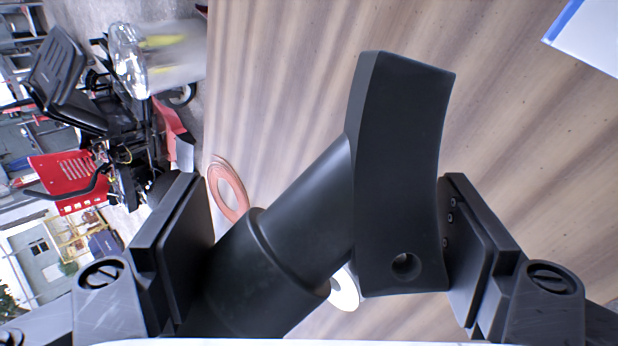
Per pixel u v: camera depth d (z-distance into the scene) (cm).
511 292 8.0
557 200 29.3
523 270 7.9
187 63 197.2
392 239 10.3
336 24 38.4
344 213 10.1
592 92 25.0
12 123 578.3
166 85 197.4
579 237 29.2
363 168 9.8
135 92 192.7
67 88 202.7
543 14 25.3
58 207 242.7
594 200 27.4
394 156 9.8
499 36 27.8
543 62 26.4
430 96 9.5
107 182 252.1
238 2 48.7
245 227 10.9
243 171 66.0
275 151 56.0
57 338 7.2
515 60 27.6
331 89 42.5
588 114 25.6
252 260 10.3
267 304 10.3
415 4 31.5
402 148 9.7
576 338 6.4
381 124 9.6
